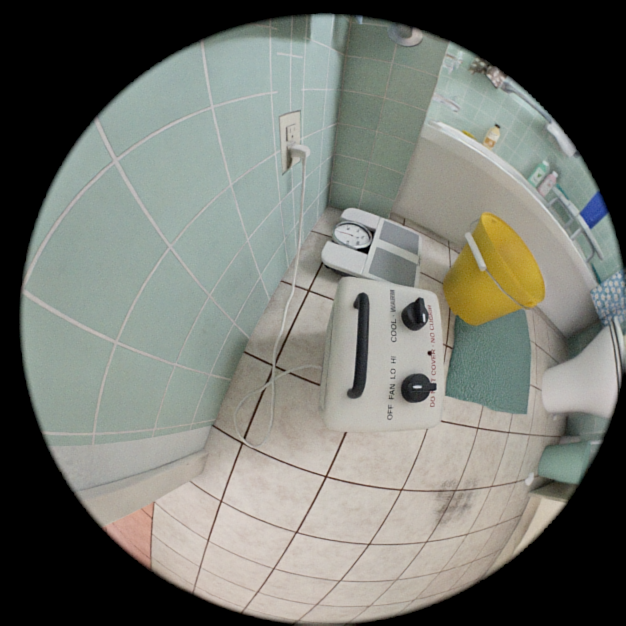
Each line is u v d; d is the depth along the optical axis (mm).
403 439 375
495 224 360
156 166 79
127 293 107
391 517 287
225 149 136
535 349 484
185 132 80
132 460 116
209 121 92
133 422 126
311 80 146
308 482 329
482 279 344
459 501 287
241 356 425
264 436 364
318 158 363
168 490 168
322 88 183
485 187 367
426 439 374
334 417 185
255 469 330
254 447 347
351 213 553
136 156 55
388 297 238
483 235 304
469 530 225
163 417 185
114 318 97
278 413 387
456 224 560
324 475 339
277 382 412
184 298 192
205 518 244
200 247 187
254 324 442
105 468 66
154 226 111
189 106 61
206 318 252
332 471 343
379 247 505
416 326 212
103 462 67
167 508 226
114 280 89
